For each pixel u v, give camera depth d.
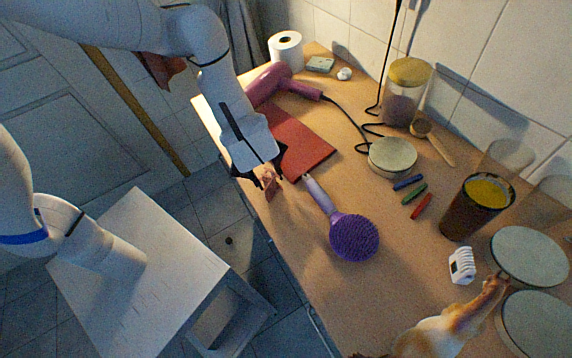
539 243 0.461
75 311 0.692
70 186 1.482
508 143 0.560
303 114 0.793
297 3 1.000
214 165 1.912
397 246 0.530
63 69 1.112
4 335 1.451
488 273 0.477
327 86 0.849
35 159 1.298
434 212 0.558
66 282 0.744
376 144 0.643
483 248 0.502
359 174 0.642
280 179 0.630
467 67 0.556
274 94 0.847
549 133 0.486
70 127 1.278
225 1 1.180
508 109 0.527
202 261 0.714
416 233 0.539
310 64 0.902
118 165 1.542
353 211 0.589
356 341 0.451
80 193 1.542
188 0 1.184
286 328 1.248
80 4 0.286
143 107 1.415
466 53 0.544
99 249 0.588
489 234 0.515
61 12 0.282
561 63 0.424
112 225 0.831
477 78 0.549
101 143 1.405
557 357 0.376
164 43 0.407
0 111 1.105
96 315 0.676
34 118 1.181
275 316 1.286
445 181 0.594
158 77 1.238
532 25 0.432
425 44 0.615
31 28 0.985
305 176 0.647
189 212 1.715
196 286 0.678
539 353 0.381
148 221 0.817
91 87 1.206
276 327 1.258
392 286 0.491
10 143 0.344
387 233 0.549
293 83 0.809
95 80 1.195
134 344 0.622
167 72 1.300
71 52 1.087
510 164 0.579
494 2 0.461
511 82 0.498
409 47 0.658
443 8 0.540
